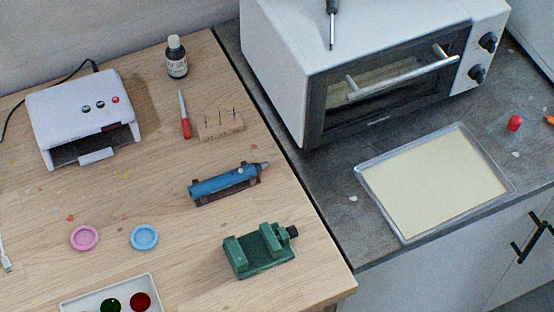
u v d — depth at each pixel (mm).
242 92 1415
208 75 1438
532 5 1395
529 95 1417
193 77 1435
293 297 1188
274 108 1395
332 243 1241
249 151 1341
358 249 1235
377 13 1229
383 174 1311
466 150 1340
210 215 1269
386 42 1194
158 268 1214
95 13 1353
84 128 1266
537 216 1475
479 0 1249
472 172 1315
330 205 1281
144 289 1190
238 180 1282
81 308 1172
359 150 1344
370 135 1362
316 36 1200
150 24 1436
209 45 1480
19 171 1315
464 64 1318
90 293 1177
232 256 1183
